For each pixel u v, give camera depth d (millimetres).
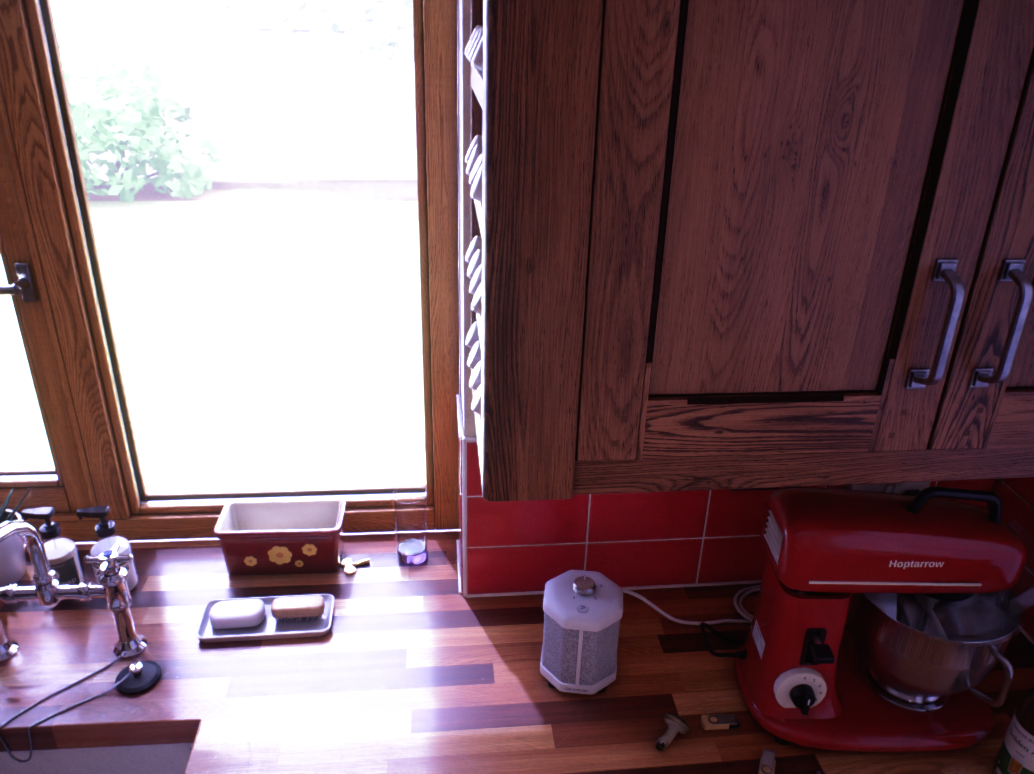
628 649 1289
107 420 1399
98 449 1417
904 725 1118
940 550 1023
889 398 905
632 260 803
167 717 1136
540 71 717
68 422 1405
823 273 841
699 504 1363
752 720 1163
